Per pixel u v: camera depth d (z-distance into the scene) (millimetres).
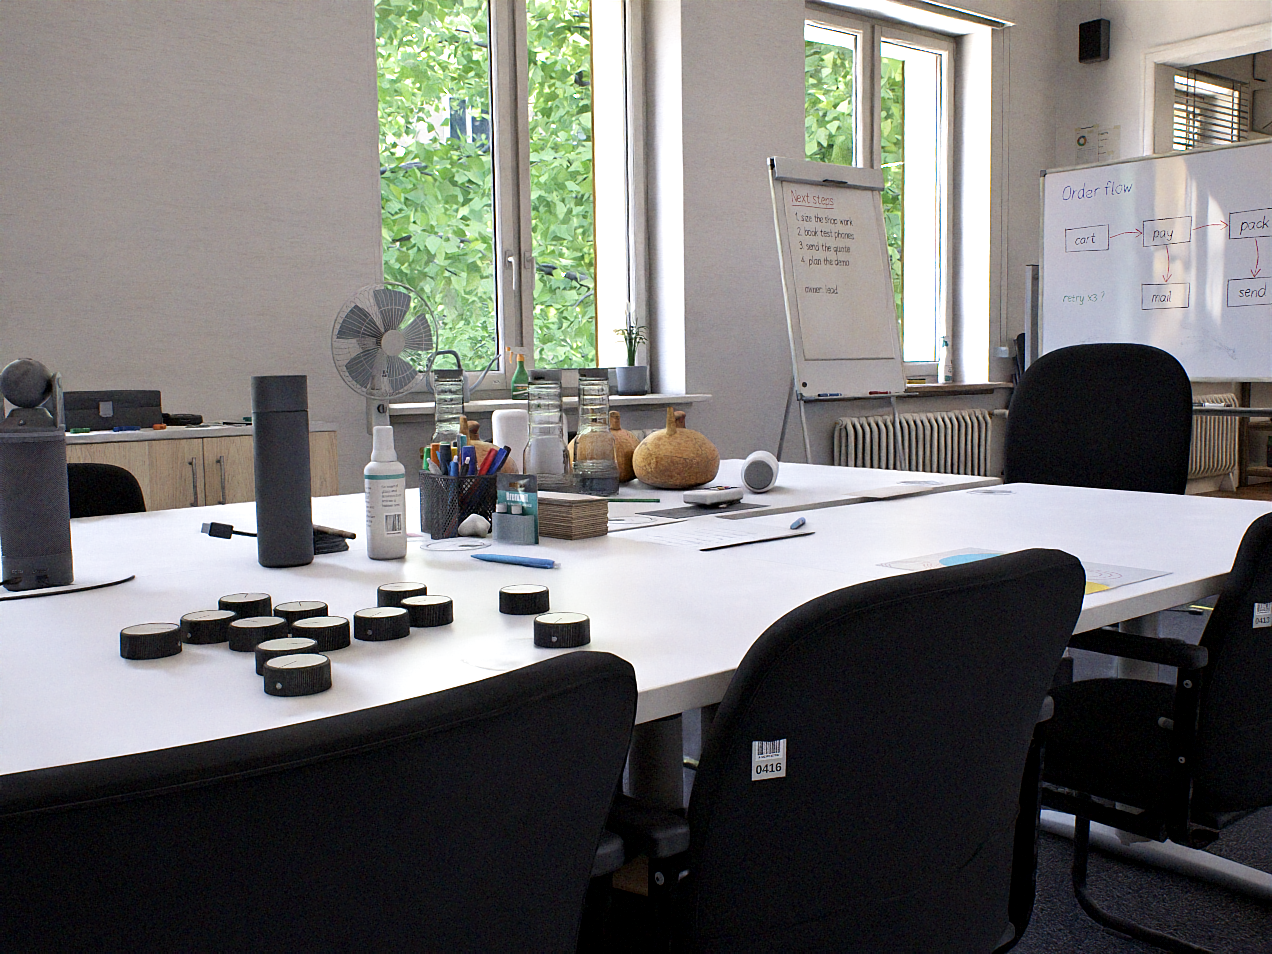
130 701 928
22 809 564
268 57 4365
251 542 1860
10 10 3844
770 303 5986
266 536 1521
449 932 749
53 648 1107
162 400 4203
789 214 5276
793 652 922
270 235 4406
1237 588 1473
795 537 1894
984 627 1018
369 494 1568
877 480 2655
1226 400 8660
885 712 981
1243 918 2190
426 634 1140
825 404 6271
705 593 1318
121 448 3707
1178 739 1517
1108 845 2450
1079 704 1881
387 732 665
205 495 3877
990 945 1182
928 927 1096
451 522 1804
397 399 5026
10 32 3848
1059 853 2486
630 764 1620
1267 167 4002
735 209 5806
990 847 1176
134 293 4125
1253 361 4077
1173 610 4761
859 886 1040
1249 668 1522
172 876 604
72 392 3817
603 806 860
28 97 3890
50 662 1054
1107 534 1875
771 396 6026
